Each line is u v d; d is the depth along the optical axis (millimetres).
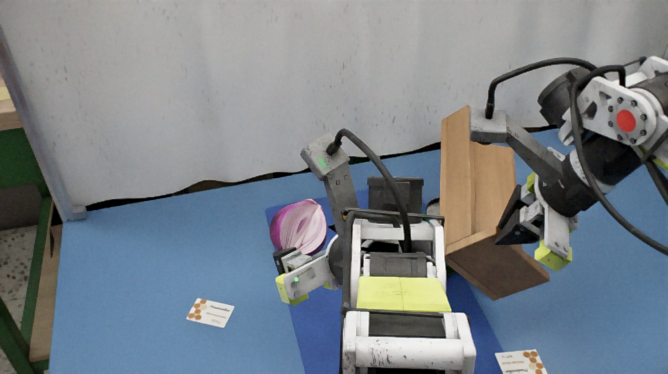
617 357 884
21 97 946
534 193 729
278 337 921
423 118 1200
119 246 1064
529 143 660
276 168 1194
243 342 916
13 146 1167
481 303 959
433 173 1187
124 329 937
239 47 1019
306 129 1153
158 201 1145
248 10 985
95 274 1018
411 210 628
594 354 888
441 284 512
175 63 1022
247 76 1056
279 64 1050
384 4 1028
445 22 1088
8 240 2130
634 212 1098
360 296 474
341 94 1137
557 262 666
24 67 954
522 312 945
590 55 1214
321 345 904
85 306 971
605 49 1201
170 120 1075
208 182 2037
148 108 1042
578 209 689
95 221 1110
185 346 913
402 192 614
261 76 1063
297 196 1147
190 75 1040
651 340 903
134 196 1151
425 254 567
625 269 1002
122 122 1047
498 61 1150
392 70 1112
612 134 599
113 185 1133
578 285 980
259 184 1174
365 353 386
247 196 1150
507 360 878
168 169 1128
